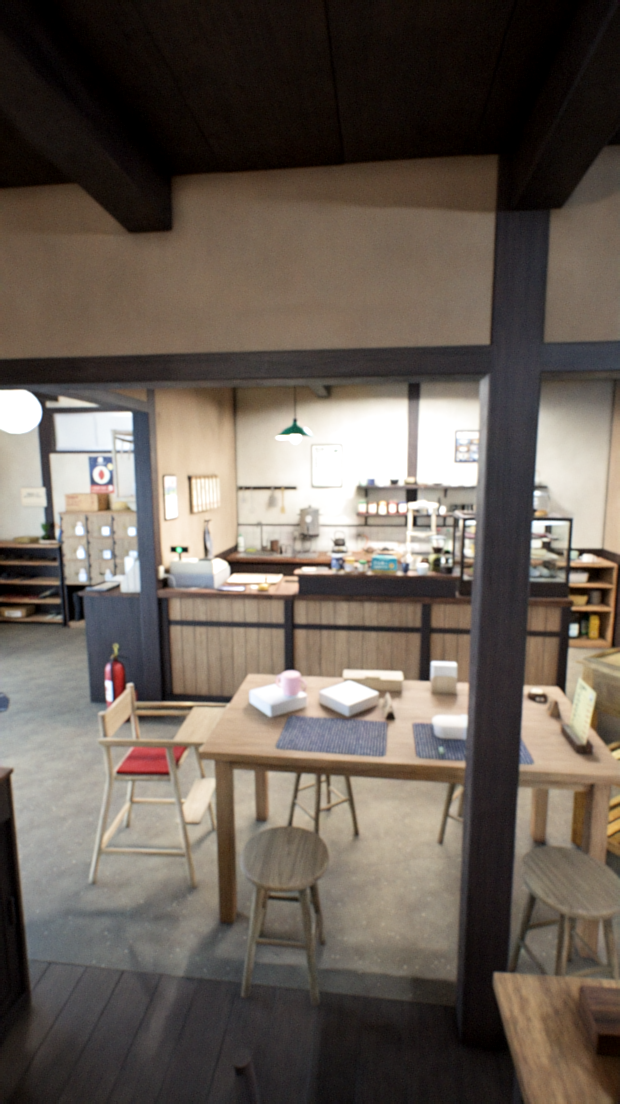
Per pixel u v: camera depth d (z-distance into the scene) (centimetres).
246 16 90.3
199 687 399.4
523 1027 106.1
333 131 121.0
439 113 115.4
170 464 409.9
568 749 197.5
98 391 303.2
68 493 622.7
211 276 142.0
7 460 625.6
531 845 253.8
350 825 268.5
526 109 113.9
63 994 182.3
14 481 628.4
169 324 145.1
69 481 620.5
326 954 197.0
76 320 147.9
